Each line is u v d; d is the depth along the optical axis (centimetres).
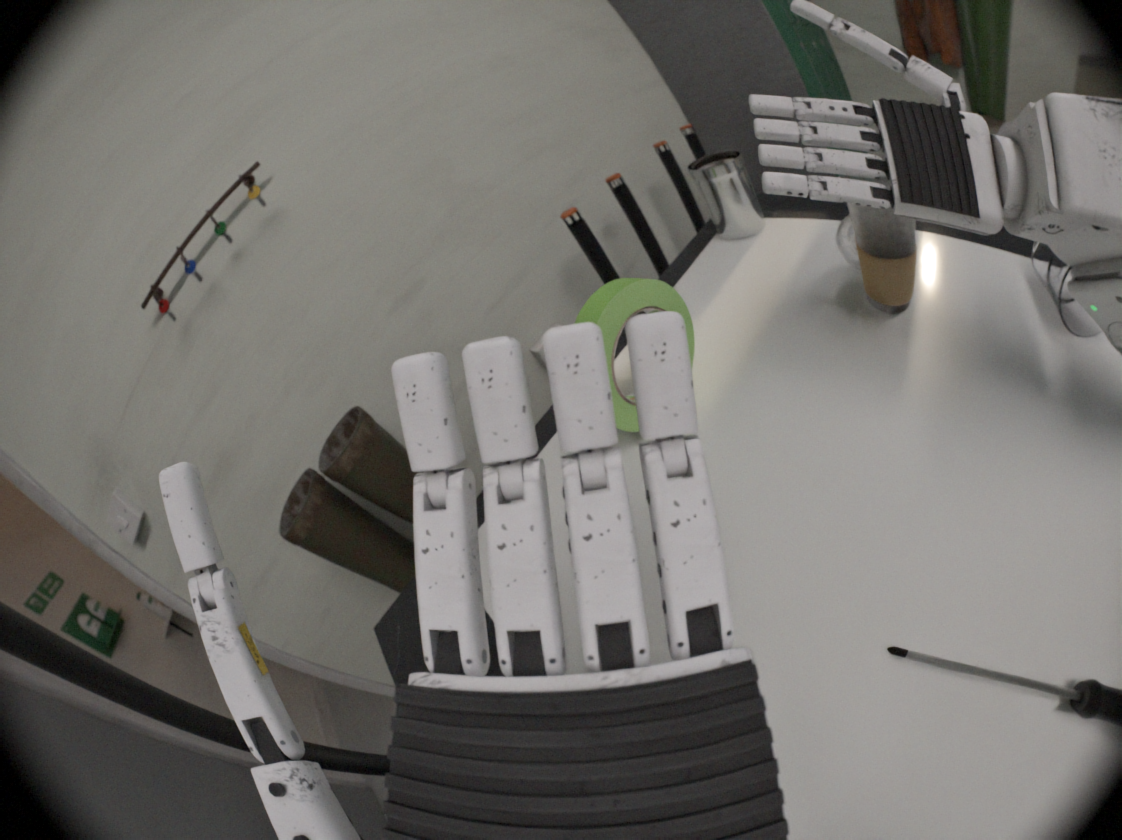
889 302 22.9
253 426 50.3
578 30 60.3
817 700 12.7
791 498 21.6
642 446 9.0
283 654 57.8
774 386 27.7
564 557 29.0
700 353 34.7
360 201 51.8
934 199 10.1
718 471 26.2
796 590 17.8
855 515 18.1
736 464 25.7
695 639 6.9
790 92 59.6
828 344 26.6
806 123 14.1
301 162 41.8
